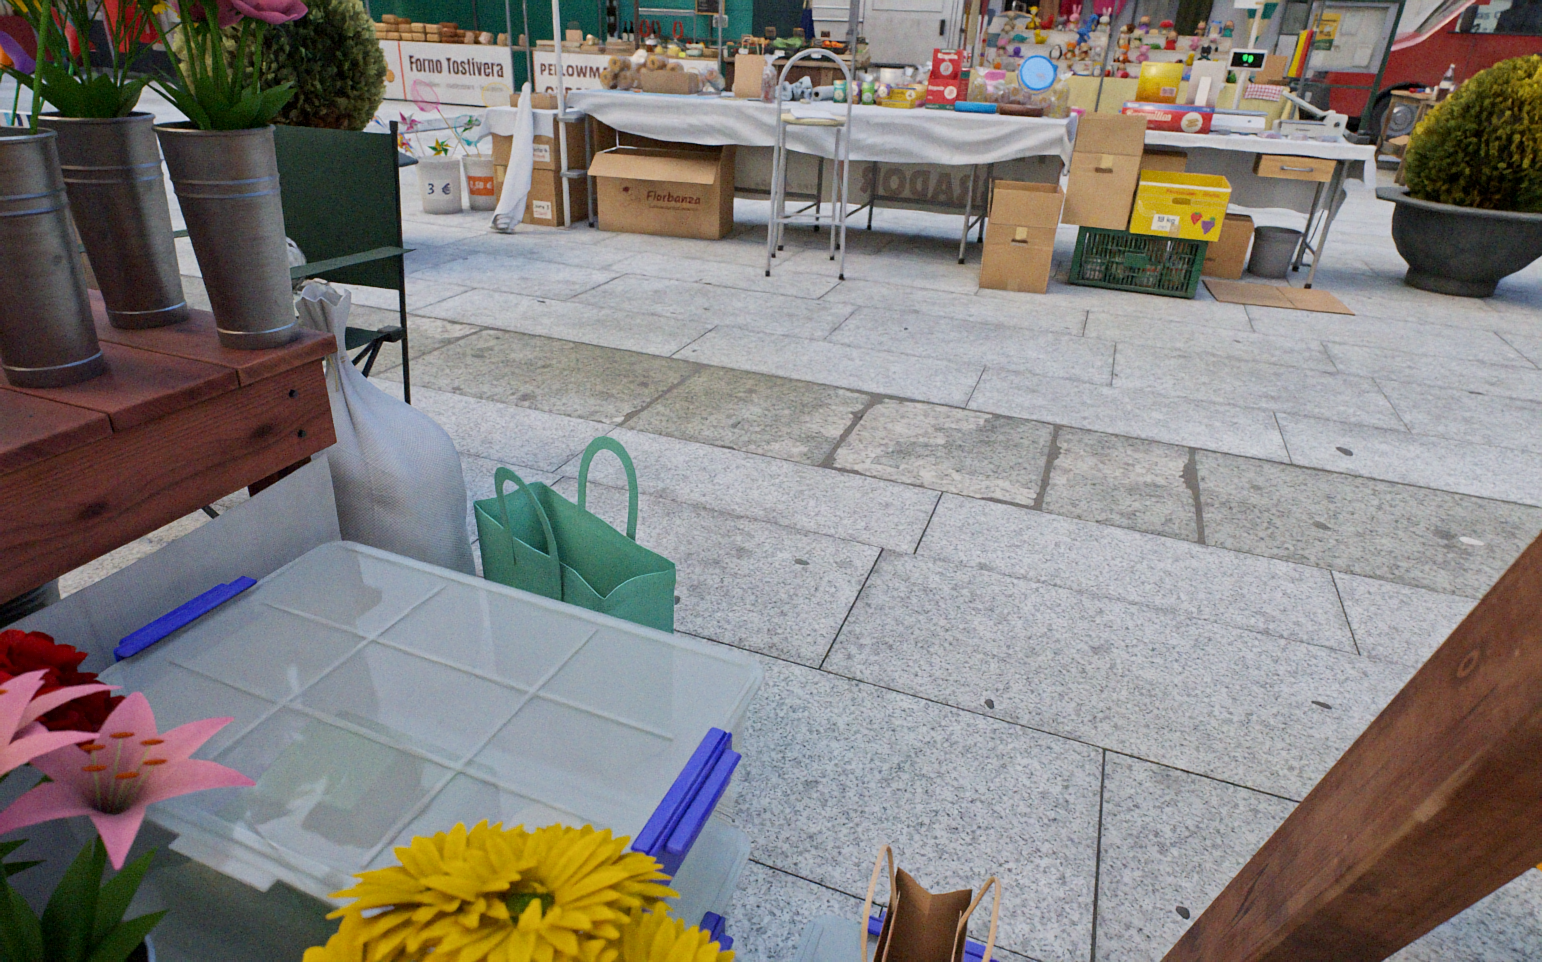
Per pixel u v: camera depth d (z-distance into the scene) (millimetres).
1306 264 5243
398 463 1395
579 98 5019
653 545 2100
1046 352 3547
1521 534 2325
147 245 1103
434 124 9831
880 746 1534
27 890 925
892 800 1426
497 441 2588
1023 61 8469
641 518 2214
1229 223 4747
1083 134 4254
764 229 5559
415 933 384
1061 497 2410
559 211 5357
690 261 4706
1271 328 3996
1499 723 456
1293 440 2835
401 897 408
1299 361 3578
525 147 5064
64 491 883
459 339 3415
